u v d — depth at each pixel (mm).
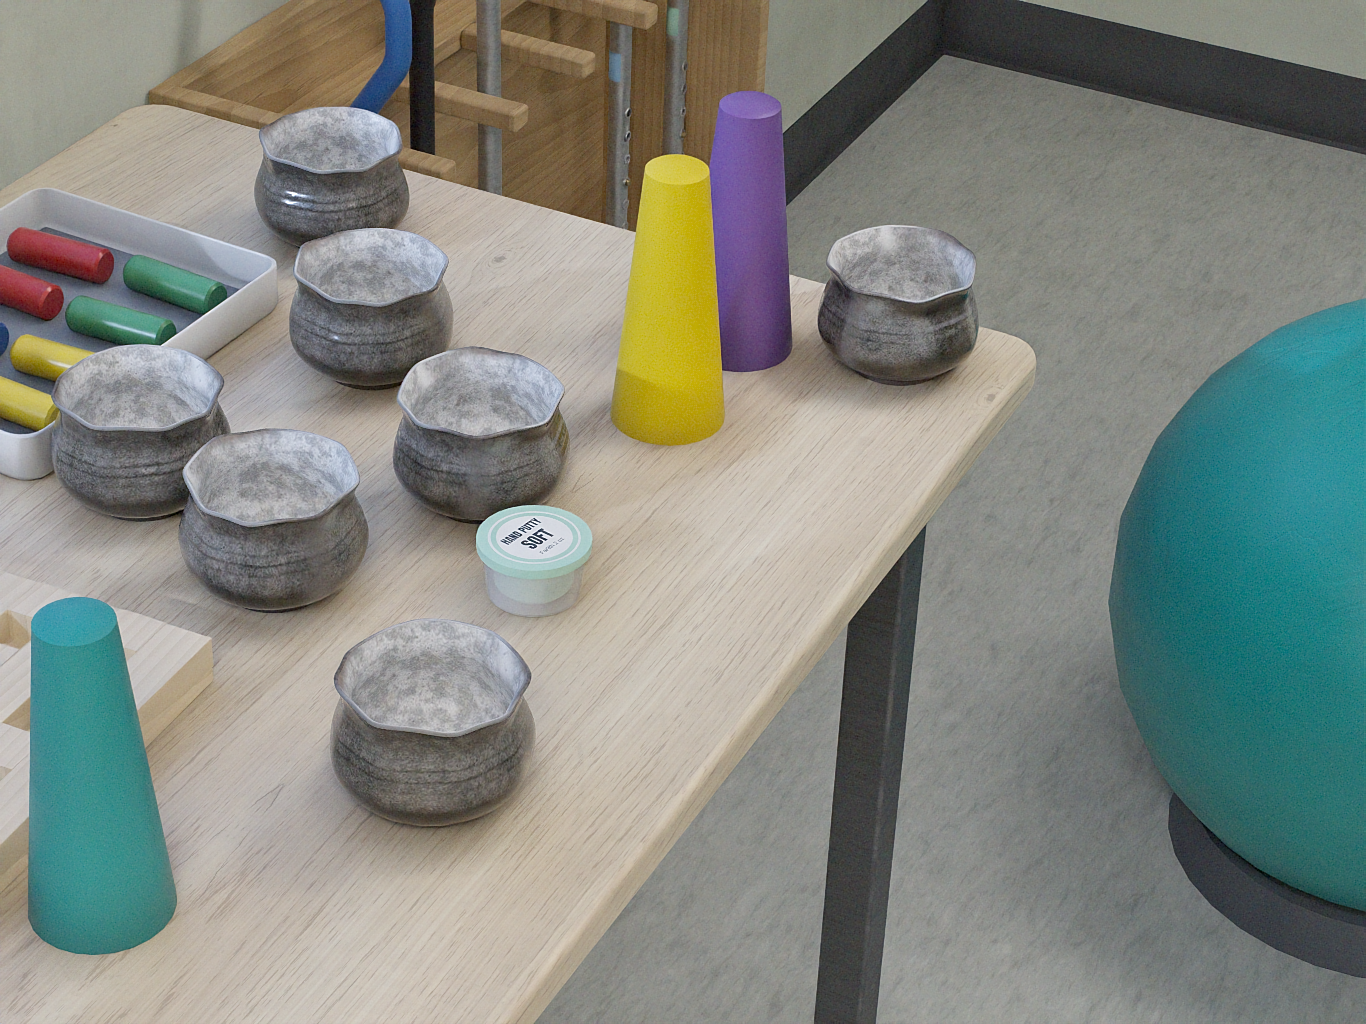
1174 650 2403
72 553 1713
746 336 1902
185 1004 1400
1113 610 2532
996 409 1892
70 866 1402
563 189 3045
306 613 1671
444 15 2658
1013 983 2507
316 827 1513
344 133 2054
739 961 2517
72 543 1722
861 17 3781
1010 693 2853
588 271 2021
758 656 1652
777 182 1861
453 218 2079
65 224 2031
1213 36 3905
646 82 3040
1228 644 2351
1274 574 2320
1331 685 2297
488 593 1694
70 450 1710
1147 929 2571
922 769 2749
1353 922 2520
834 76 3751
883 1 3840
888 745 2086
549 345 1934
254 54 2418
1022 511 3125
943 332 1869
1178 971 2527
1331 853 2381
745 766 2743
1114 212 3713
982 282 3546
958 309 1873
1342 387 2358
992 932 2560
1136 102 3988
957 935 2556
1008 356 1944
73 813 1387
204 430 1718
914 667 2883
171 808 1522
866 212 3689
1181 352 3422
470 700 1565
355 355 1837
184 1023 1389
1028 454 3222
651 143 3076
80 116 2255
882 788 2107
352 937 1444
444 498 1720
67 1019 1389
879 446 1844
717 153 1853
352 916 1457
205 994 1406
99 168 2124
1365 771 2310
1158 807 2714
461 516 1728
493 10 2539
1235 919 2580
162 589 1686
